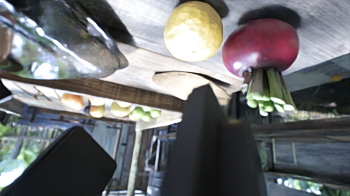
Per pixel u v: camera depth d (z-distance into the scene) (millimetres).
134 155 1822
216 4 187
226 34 233
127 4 199
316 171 1522
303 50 251
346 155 1364
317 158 1535
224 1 182
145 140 5393
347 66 1256
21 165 43619
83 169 72
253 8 188
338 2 171
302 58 270
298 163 1667
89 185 72
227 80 382
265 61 173
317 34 216
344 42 226
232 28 221
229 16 202
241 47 178
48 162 61
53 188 60
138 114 817
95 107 833
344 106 2329
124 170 4928
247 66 185
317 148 1551
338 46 234
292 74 1451
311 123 1164
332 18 190
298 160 1673
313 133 1126
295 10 185
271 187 1806
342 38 219
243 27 182
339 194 1932
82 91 432
